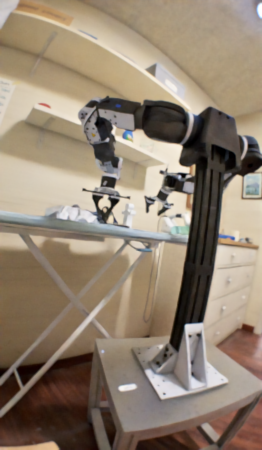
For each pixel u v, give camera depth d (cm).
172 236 80.3
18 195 85.0
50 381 88.4
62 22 60.4
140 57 122.3
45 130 88.8
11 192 82.8
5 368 81.0
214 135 47.2
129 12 95.5
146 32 115.9
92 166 108.2
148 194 137.0
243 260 154.1
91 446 50.4
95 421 55.7
